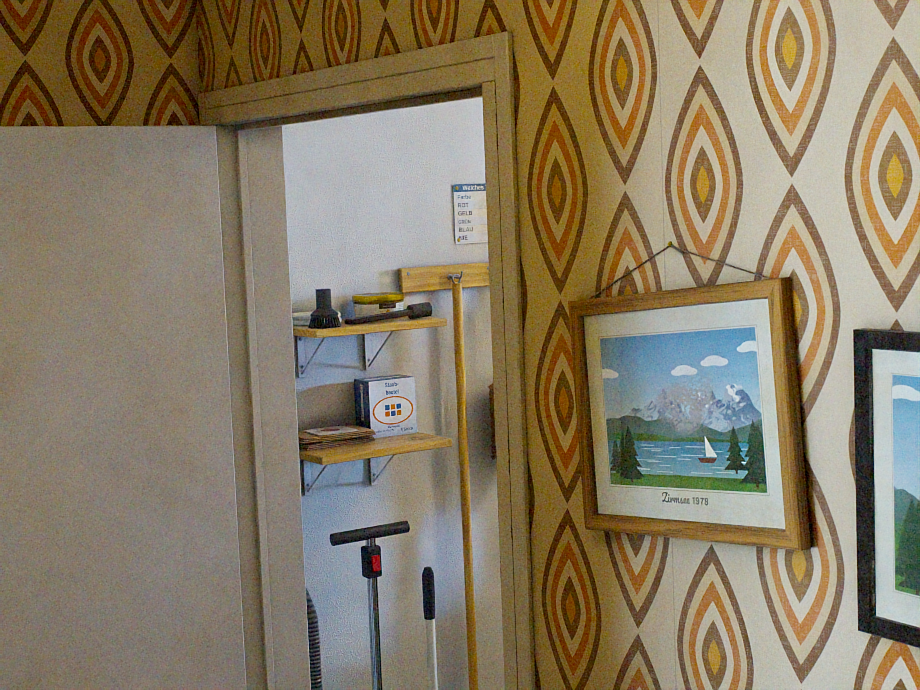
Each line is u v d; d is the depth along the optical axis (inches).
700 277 64.64
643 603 69.84
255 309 107.55
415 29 82.26
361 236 139.90
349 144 138.63
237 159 105.94
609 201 69.40
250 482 108.12
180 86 106.34
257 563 108.81
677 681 68.25
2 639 96.44
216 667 105.45
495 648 151.17
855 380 56.91
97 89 103.04
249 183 106.72
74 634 99.24
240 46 100.98
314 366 137.97
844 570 59.08
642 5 66.30
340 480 140.18
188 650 104.12
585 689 74.25
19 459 96.44
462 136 145.43
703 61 63.33
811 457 60.05
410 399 139.31
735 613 64.60
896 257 55.57
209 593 104.82
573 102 71.03
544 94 72.90
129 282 100.12
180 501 103.15
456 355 144.16
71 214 97.54
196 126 102.30
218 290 103.94
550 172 73.03
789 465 59.98
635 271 68.26
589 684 73.94
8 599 96.52
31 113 100.64
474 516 148.81
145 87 104.92
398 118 141.36
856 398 56.95
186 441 103.16
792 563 61.46
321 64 91.64
